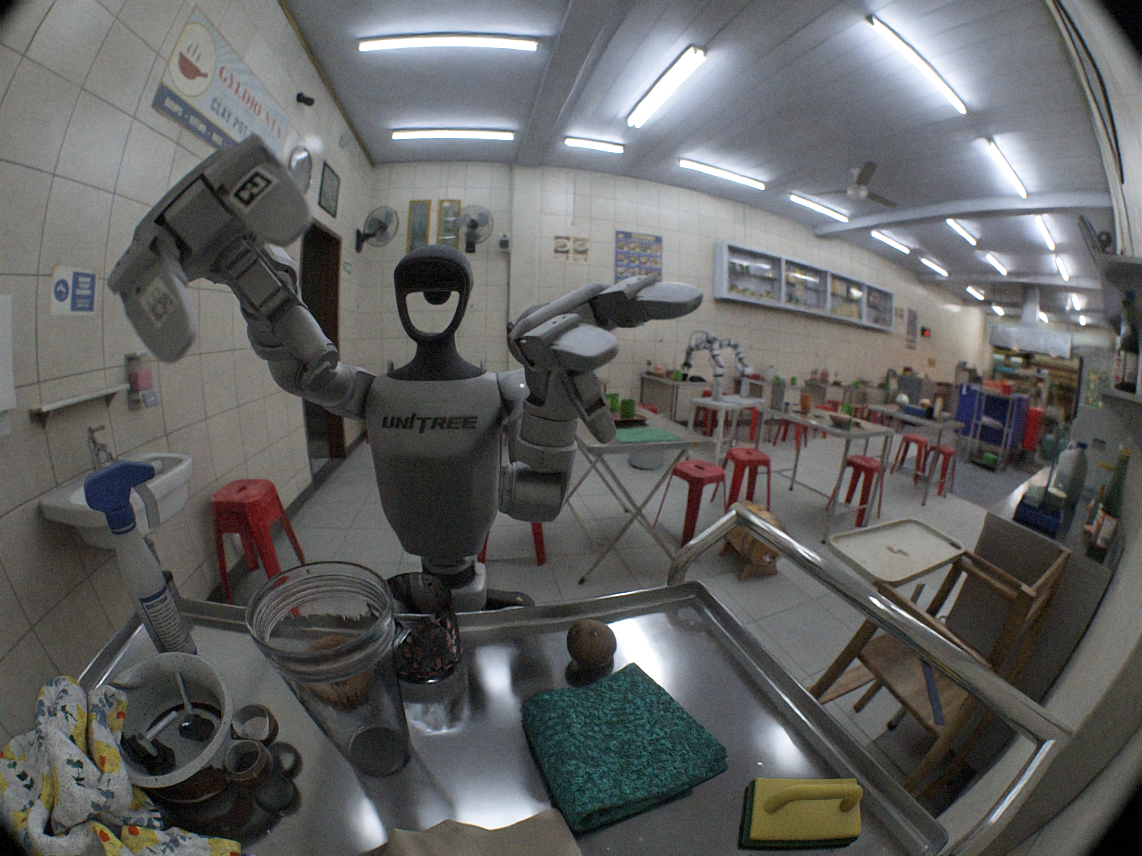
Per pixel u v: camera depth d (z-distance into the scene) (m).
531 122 2.980
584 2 1.391
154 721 0.157
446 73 2.158
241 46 0.879
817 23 1.148
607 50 1.909
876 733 0.746
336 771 0.205
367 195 3.689
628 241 4.535
